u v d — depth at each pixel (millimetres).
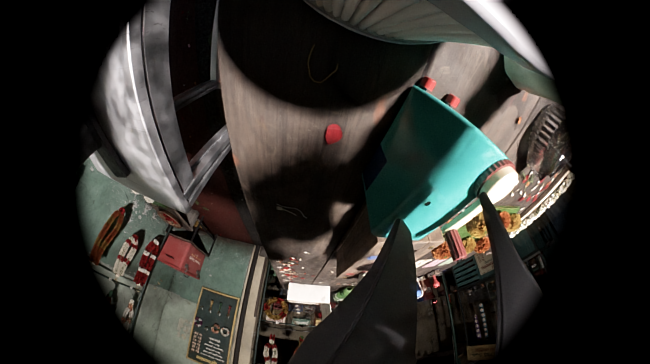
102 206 573
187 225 1428
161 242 1357
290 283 654
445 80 89
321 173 162
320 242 283
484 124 107
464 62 75
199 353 899
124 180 167
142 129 101
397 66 89
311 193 185
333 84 102
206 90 521
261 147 142
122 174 140
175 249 1357
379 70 92
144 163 135
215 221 1812
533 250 871
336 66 93
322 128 127
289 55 88
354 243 197
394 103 108
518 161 128
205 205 1553
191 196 227
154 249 1078
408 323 52
